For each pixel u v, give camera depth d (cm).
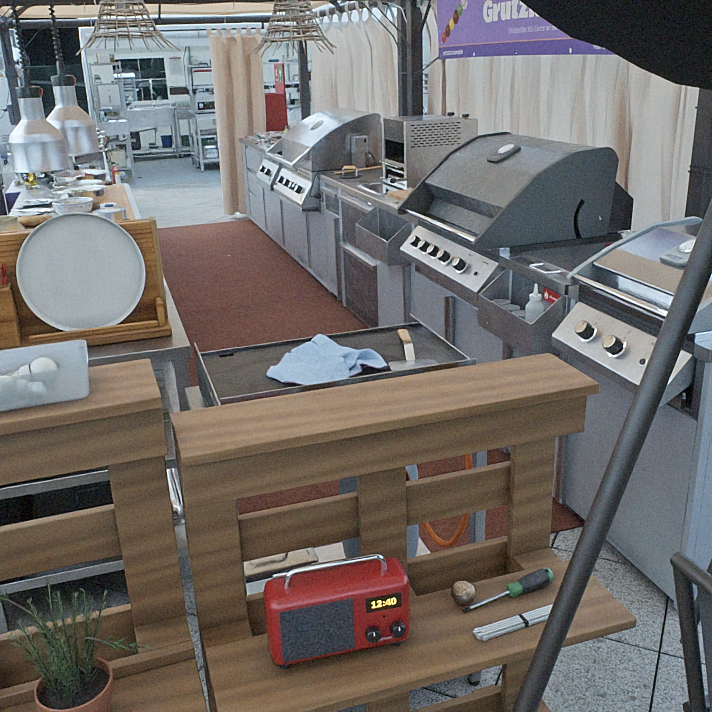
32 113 264.8
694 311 114.0
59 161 269.7
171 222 874.6
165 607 151.2
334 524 162.1
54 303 230.5
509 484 172.6
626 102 347.8
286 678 139.2
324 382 176.5
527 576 159.1
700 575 103.7
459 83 506.7
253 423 140.0
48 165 267.1
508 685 190.6
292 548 160.8
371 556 140.7
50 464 124.1
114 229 230.5
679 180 319.4
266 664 142.7
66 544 142.5
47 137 265.1
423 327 217.0
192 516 148.8
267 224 762.2
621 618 150.7
